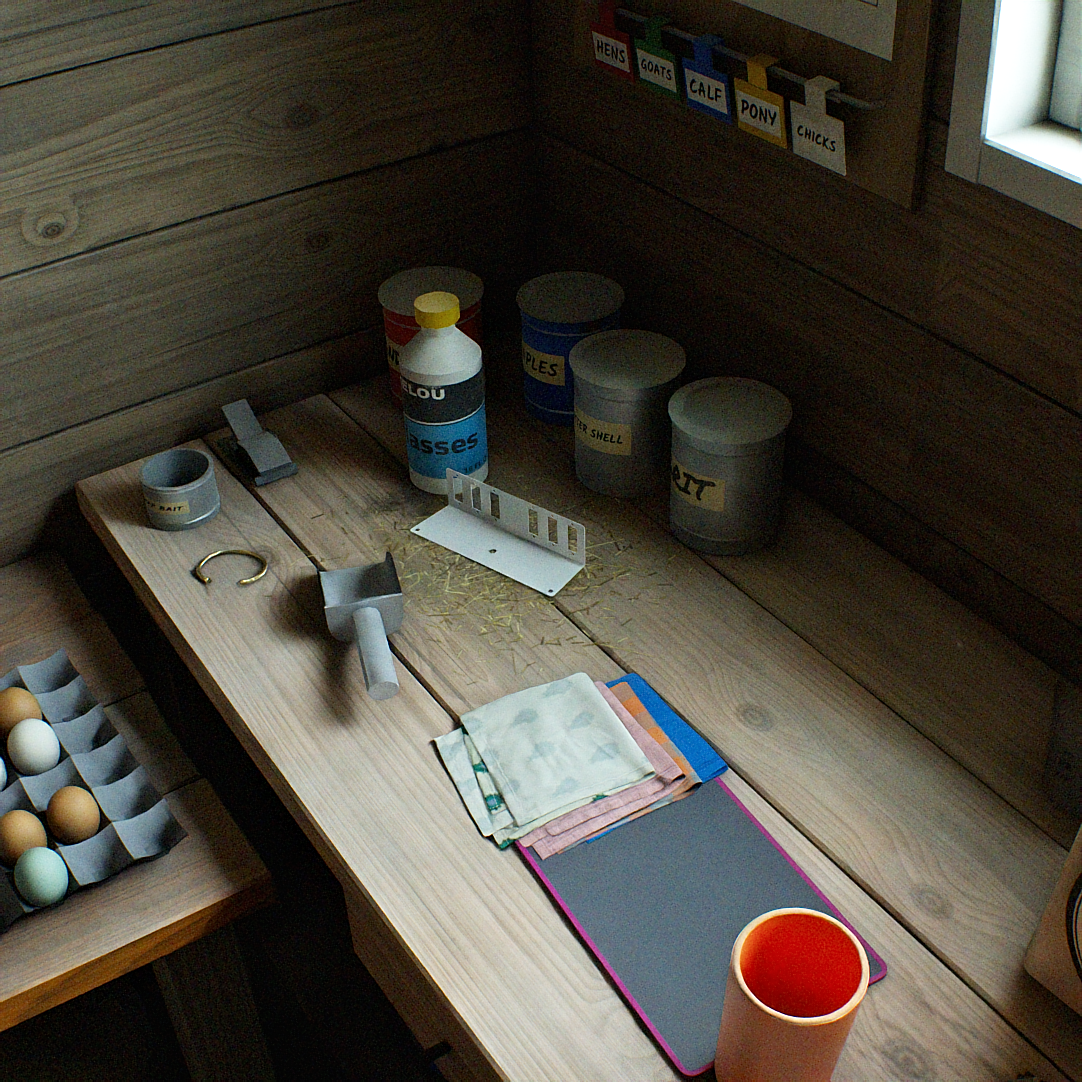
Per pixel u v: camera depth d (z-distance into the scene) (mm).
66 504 1517
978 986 944
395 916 1016
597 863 1044
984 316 1134
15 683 1321
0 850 1127
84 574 1572
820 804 1087
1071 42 1038
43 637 1406
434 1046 1042
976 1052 901
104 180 1365
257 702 1203
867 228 1214
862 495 1350
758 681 1201
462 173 1592
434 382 1363
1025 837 1048
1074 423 1089
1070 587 1153
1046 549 1162
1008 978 946
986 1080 884
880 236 1204
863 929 989
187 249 1451
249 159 1441
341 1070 1896
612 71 1395
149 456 1517
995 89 1039
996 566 1222
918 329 1207
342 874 1071
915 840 1052
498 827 1074
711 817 1076
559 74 1531
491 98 1564
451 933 1002
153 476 1429
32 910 1103
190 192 1423
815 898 1008
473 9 1496
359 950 1179
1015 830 1054
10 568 1501
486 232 1650
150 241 1423
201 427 1566
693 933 989
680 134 1390
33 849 1105
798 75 1197
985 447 1184
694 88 1291
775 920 833
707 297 1448
